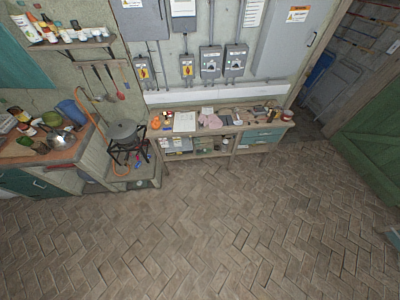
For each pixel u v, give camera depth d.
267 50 1.059
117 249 1.476
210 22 0.977
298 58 1.126
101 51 1.092
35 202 1.795
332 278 1.306
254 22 1.023
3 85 1.079
